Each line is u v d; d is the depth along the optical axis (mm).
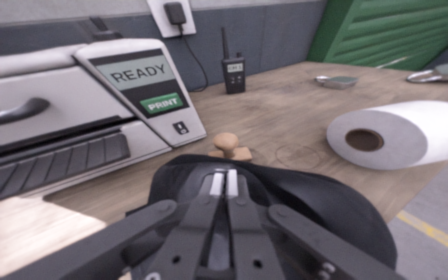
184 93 161
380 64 943
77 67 104
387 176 167
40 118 118
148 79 131
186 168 150
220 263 118
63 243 144
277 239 60
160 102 147
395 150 132
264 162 201
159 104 148
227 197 75
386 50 828
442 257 636
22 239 151
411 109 127
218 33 368
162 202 66
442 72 319
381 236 103
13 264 134
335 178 172
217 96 403
